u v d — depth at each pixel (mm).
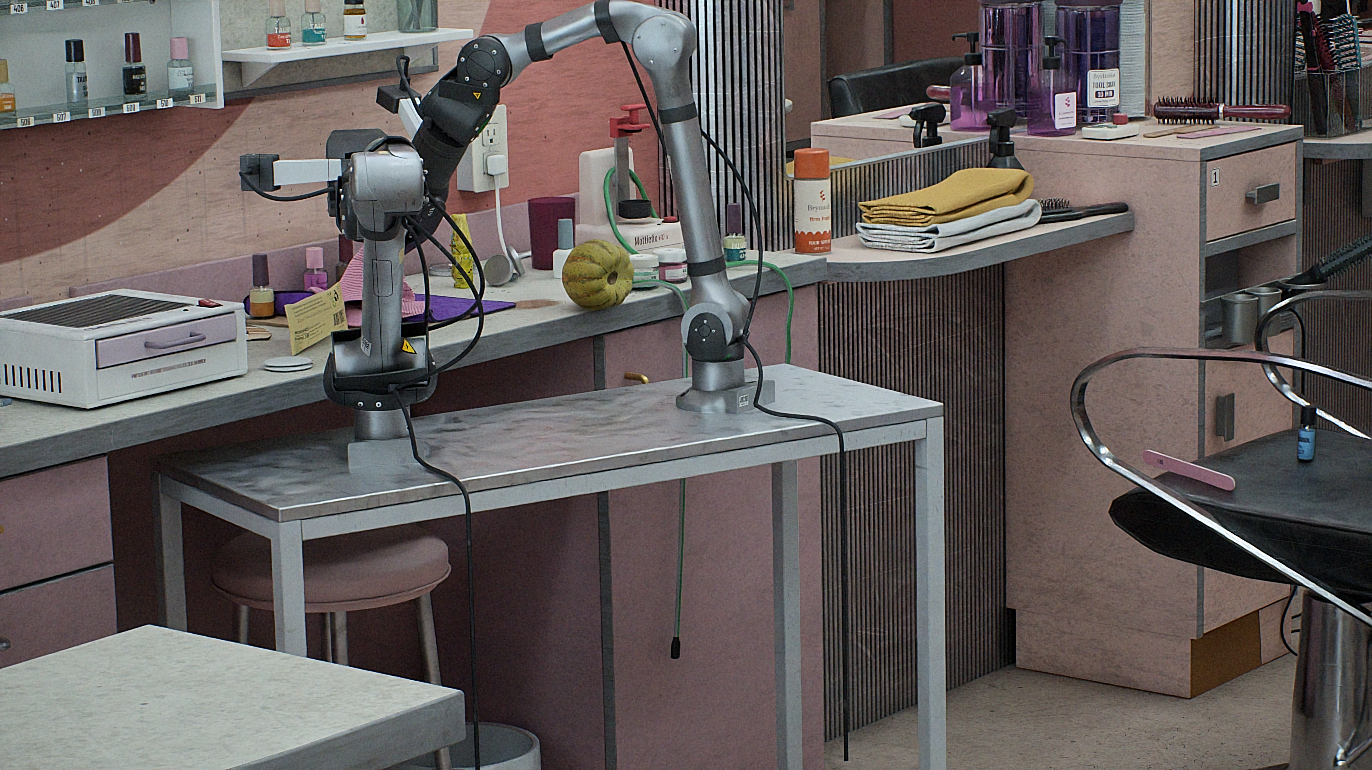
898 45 5310
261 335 4145
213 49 4195
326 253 4489
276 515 3608
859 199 5248
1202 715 5423
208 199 4340
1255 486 4630
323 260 4485
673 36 3992
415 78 4627
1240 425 5530
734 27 4992
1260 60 6282
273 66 4313
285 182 3923
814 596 4785
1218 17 6277
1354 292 4931
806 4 5104
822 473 5244
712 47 4995
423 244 4639
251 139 4390
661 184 5072
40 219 4119
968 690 5594
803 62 5113
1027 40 5608
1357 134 6353
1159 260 5408
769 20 5019
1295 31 6212
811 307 4708
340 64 4487
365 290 3692
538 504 4469
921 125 5384
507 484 3754
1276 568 4464
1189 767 5155
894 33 5298
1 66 3969
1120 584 5557
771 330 4638
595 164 4730
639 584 4461
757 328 4612
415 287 4522
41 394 3765
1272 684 5588
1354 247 5505
